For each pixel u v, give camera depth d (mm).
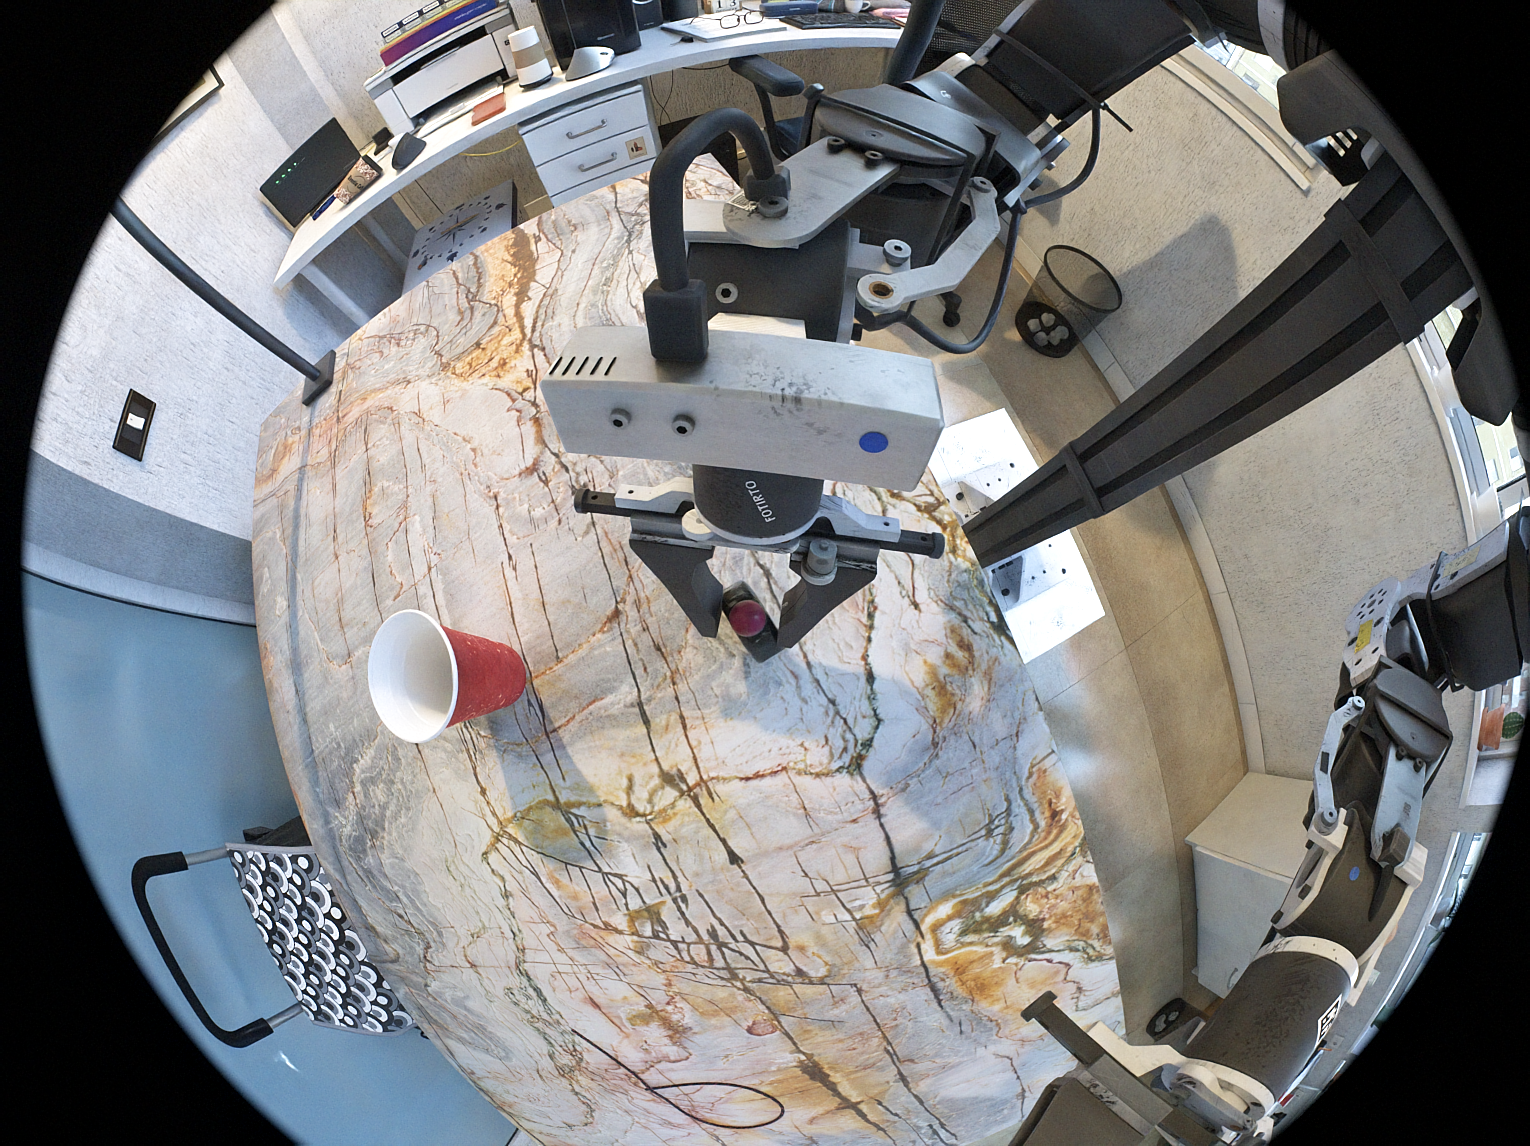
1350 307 64
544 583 334
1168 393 212
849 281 123
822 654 324
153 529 242
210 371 345
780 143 912
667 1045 256
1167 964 835
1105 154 718
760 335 102
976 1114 221
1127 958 863
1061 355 1208
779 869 295
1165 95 411
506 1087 223
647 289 80
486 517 344
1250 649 948
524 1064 238
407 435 361
